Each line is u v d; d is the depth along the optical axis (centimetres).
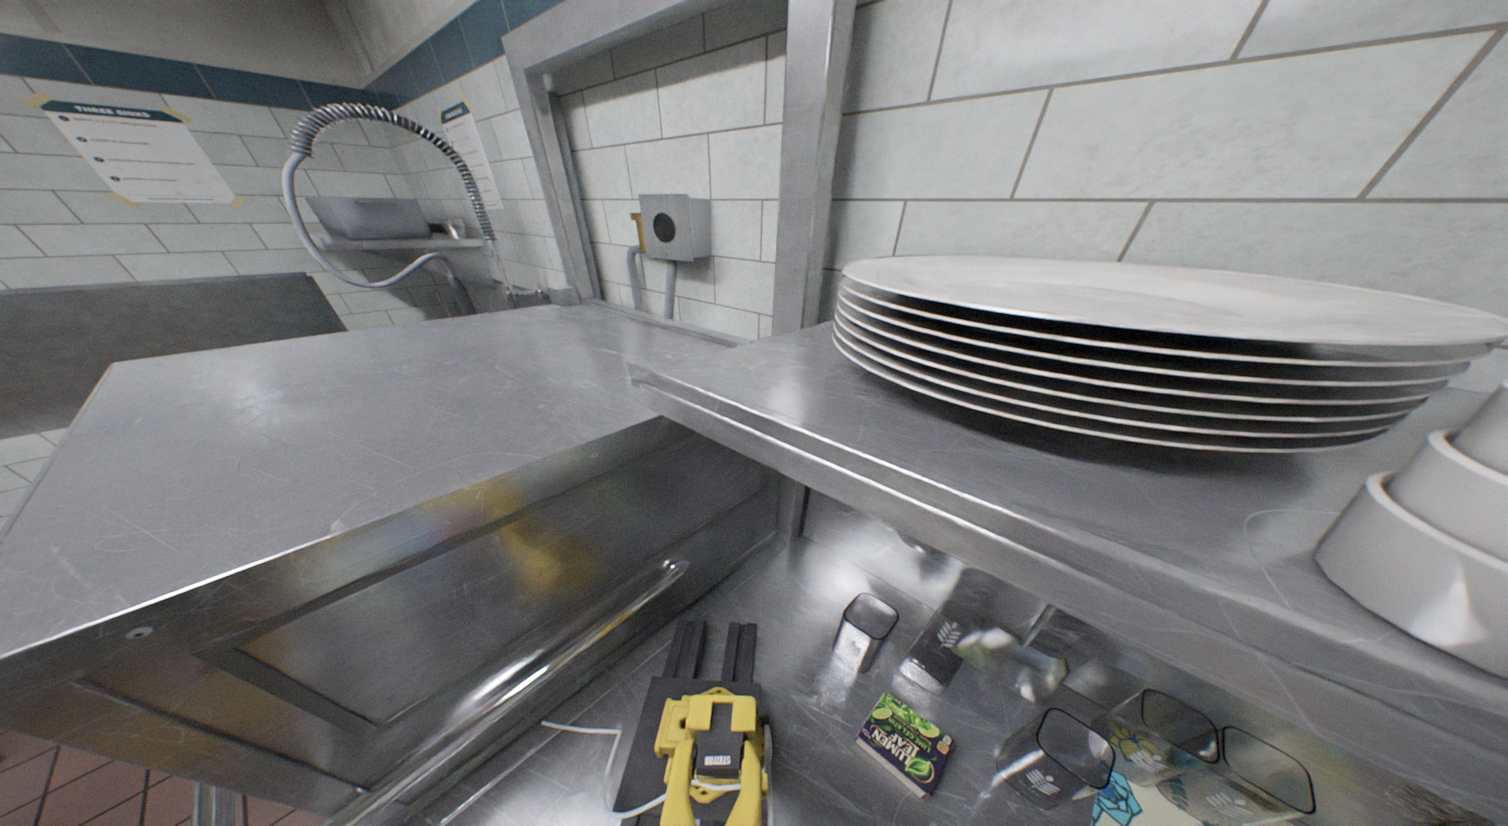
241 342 139.9
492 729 45.6
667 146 60.9
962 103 36.4
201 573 22.9
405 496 29.2
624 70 59.5
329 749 32.6
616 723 50.5
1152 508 14.9
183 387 45.3
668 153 61.4
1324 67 24.6
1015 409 18.0
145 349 126.6
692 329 67.4
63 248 109.9
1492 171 22.9
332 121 74.3
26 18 94.4
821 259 47.9
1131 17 28.4
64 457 32.8
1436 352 14.3
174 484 29.9
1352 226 26.5
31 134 100.5
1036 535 12.5
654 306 82.6
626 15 46.9
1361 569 11.1
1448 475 9.7
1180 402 15.5
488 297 149.2
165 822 92.0
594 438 37.0
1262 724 41.5
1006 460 17.7
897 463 15.1
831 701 53.2
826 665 57.5
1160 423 15.2
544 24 56.1
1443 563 9.6
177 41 108.2
